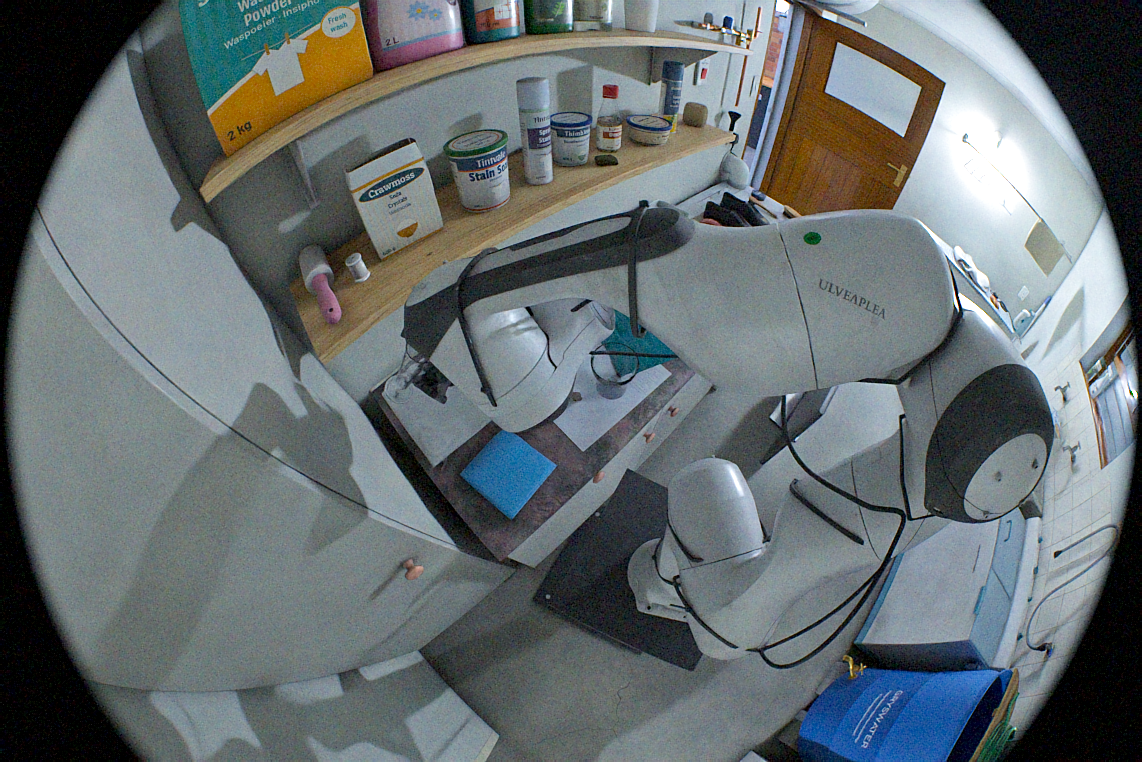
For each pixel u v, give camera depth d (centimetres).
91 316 5.1
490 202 56.7
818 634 121.1
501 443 77.1
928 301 11.8
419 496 76.1
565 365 33.7
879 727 48.6
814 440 172.7
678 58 66.6
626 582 66.6
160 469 12.4
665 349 91.8
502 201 58.1
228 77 13.9
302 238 49.3
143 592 11.4
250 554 23.4
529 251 23.0
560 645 129.4
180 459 13.8
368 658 75.9
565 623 134.4
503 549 68.6
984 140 71.3
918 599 90.1
